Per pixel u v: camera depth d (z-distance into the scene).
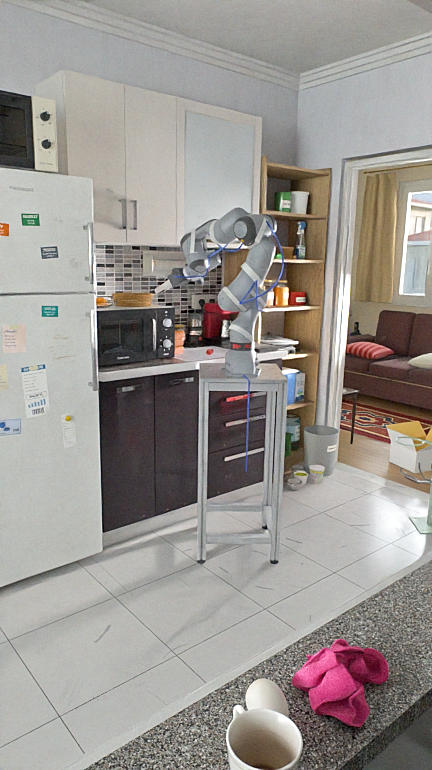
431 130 3.039
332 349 3.762
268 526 2.731
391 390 5.535
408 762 0.675
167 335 2.790
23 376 2.203
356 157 3.460
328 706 0.616
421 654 0.724
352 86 3.385
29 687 1.844
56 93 2.474
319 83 3.545
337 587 2.447
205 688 0.658
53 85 2.486
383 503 3.319
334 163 3.558
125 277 3.142
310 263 3.767
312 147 3.677
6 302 2.108
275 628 2.165
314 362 3.851
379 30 2.909
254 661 0.704
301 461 3.965
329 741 0.589
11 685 1.851
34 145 2.152
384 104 3.236
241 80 3.396
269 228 2.362
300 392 3.885
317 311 3.773
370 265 6.423
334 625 0.778
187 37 3.031
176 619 2.208
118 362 2.639
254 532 2.932
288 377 3.724
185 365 2.760
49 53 2.658
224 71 3.306
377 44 3.094
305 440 3.731
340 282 3.641
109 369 2.566
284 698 0.605
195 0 2.613
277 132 3.656
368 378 5.729
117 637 2.096
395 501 3.350
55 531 2.424
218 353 3.064
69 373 2.327
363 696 0.648
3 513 2.257
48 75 2.674
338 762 0.564
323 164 3.626
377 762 0.622
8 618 2.195
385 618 0.796
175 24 2.883
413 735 0.670
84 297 2.306
